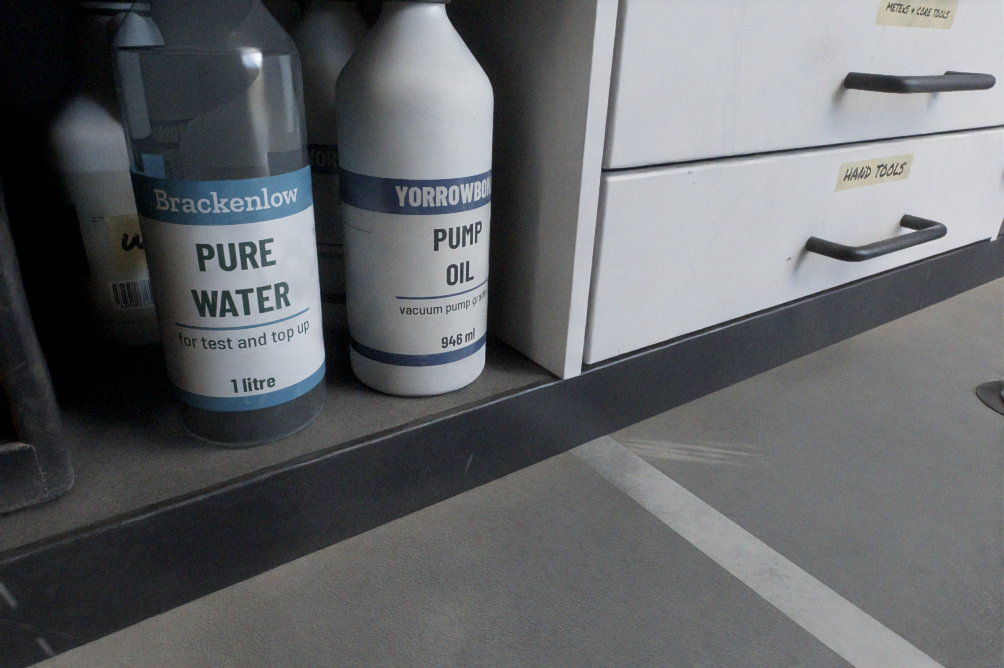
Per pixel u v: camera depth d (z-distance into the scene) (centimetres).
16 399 28.2
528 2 38.5
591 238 40.2
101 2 40.1
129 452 34.6
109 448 34.9
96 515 30.3
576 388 44.8
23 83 52.1
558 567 36.8
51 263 57.5
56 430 29.7
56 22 51.9
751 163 46.3
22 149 53.5
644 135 39.4
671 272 45.5
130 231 41.7
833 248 52.5
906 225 62.0
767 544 39.2
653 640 32.7
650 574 36.7
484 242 39.2
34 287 53.8
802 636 33.3
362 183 35.7
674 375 50.9
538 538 38.8
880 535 40.3
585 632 33.0
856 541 39.7
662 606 34.7
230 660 30.8
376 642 32.0
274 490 34.1
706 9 38.6
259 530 34.4
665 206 42.7
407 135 34.0
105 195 40.3
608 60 36.1
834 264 58.1
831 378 58.3
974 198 70.1
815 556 38.4
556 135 39.0
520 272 44.8
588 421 46.9
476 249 38.5
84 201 40.1
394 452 37.7
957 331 68.8
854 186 55.2
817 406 53.9
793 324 58.6
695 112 41.2
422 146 34.3
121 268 42.1
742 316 54.4
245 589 34.6
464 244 37.5
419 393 40.2
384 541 38.1
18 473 29.3
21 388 28.1
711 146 43.2
